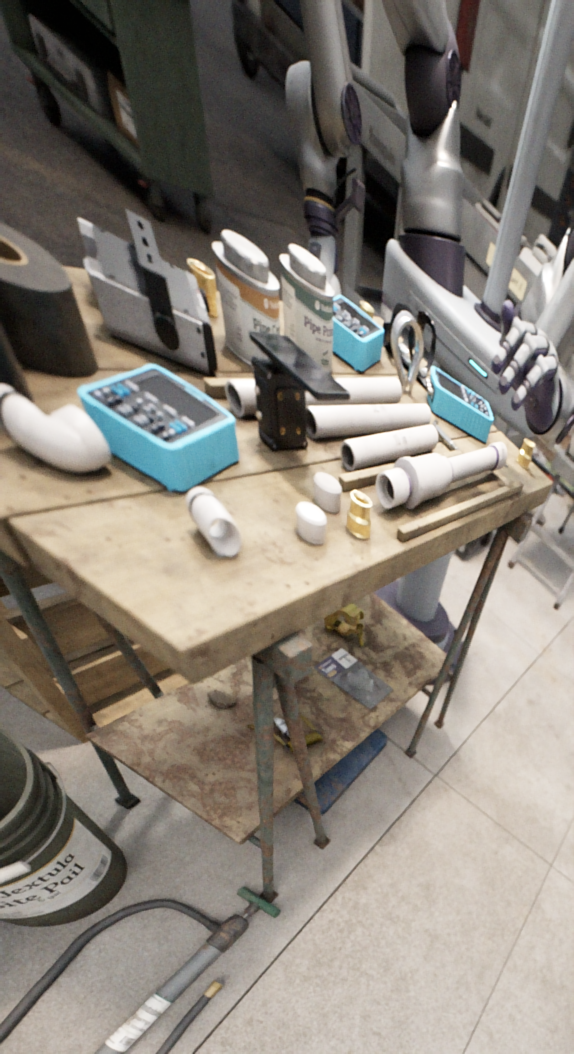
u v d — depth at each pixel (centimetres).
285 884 98.9
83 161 189.0
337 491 43.2
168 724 74.9
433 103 66.1
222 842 96.3
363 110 112.8
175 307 39.4
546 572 231.9
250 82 360.7
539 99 64.4
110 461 33.9
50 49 173.4
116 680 92.3
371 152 117.4
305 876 101.8
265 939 92.1
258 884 96.1
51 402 33.6
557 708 182.0
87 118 179.0
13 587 50.6
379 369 64.7
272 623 36.5
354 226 129.7
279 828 103.7
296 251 48.3
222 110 300.0
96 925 78.2
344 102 57.4
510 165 313.2
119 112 180.6
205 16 380.6
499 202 327.9
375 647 107.3
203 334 41.3
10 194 156.8
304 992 91.4
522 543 204.5
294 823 106.0
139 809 91.2
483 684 164.9
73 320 33.9
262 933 92.4
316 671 95.3
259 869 97.6
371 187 302.3
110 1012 75.6
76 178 180.9
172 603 31.2
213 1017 82.2
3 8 167.2
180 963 83.3
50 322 32.8
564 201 411.3
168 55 169.4
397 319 58.8
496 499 63.6
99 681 89.1
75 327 34.2
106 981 77.1
